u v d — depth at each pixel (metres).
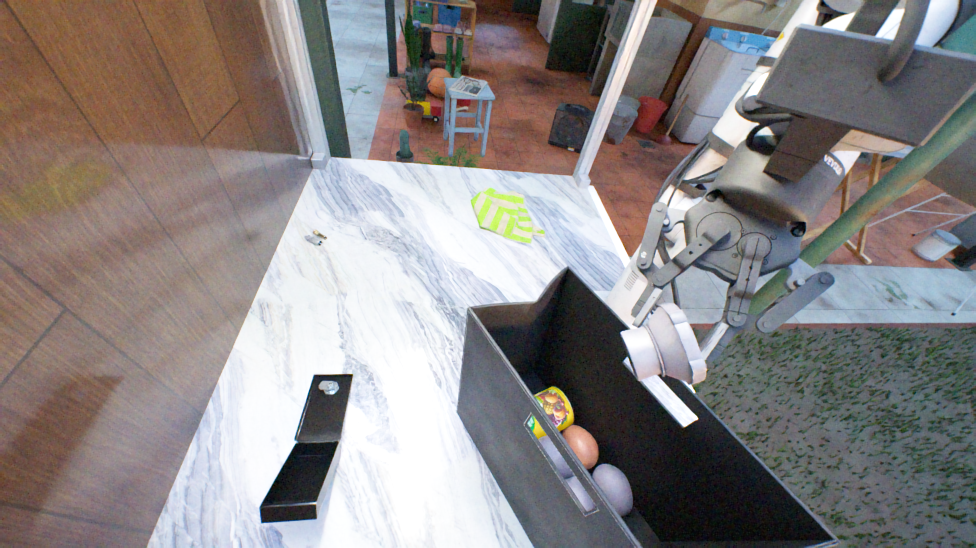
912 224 2.969
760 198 0.245
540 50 4.853
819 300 2.111
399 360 0.709
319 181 1.062
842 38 0.139
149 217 0.467
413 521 0.535
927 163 0.641
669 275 0.285
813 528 0.336
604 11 3.956
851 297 2.175
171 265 0.510
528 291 0.882
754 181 0.246
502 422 0.471
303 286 0.797
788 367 1.730
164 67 0.483
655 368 0.267
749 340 1.814
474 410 0.557
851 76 0.142
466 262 0.919
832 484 1.367
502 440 0.494
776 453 1.423
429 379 0.691
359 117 2.832
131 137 0.434
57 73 0.343
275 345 0.693
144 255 0.460
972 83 0.123
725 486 0.411
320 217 0.957
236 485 0.532
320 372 0.670
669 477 0.489
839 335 1.932
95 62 0.382
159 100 0.476
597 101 3.827
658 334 0.264
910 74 0.132
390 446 0.601
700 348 0.274
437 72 3.122
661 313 0.271
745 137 0.269
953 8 0.216
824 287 0.241
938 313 2.195
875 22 0.143
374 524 0.525
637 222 2.387
